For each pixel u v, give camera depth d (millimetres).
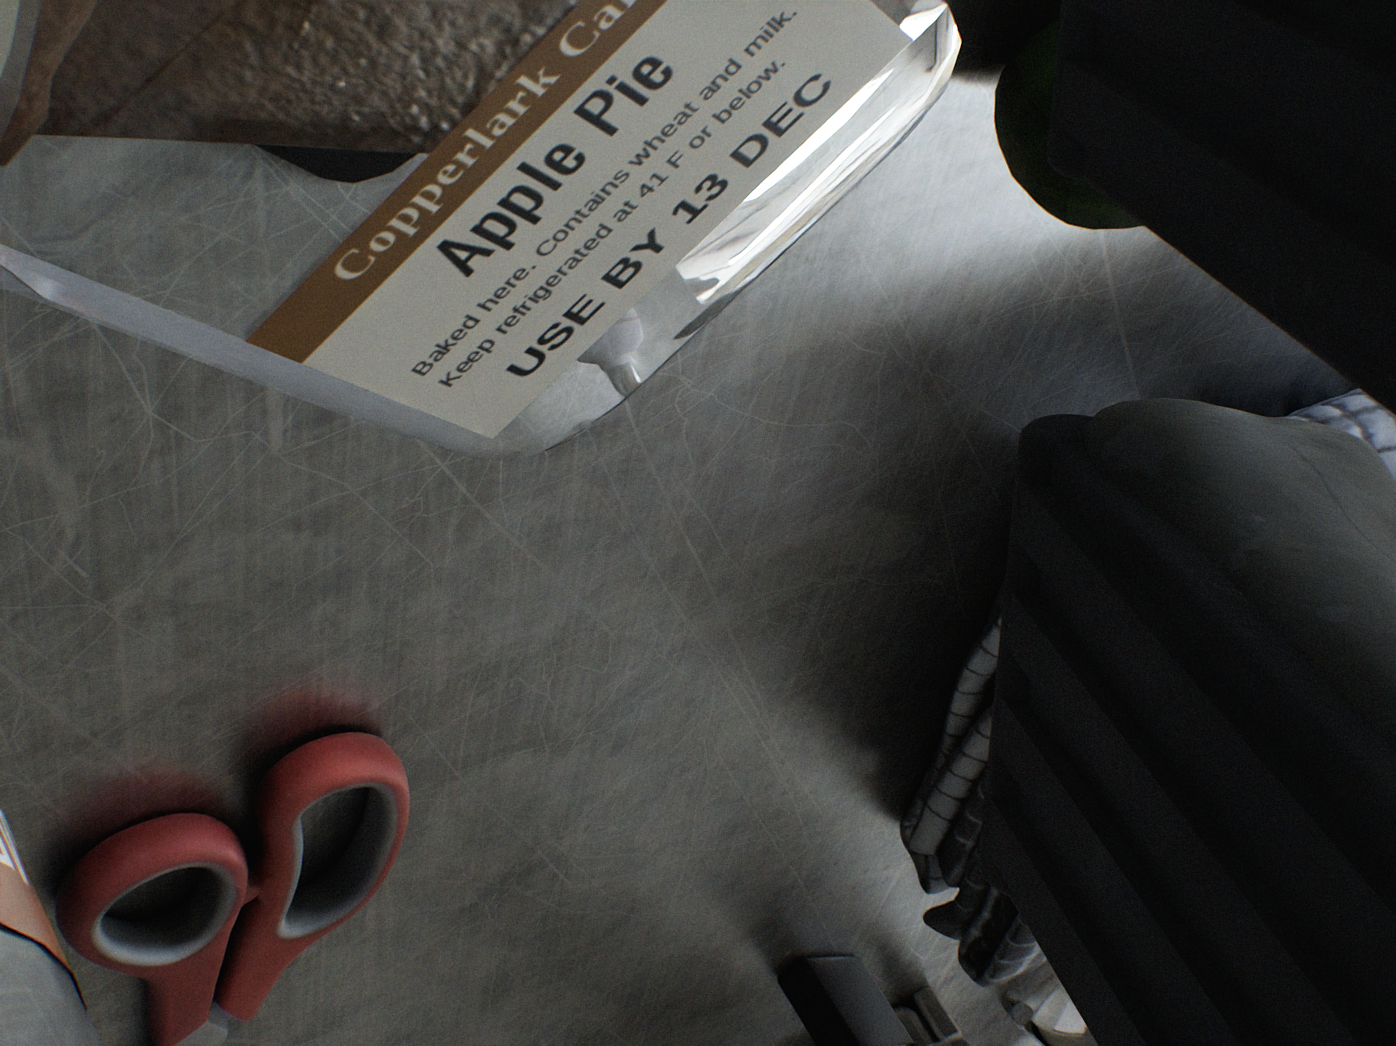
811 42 279
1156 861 80
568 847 582
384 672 467
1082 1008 86
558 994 658
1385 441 579
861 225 430
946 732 626
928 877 682
